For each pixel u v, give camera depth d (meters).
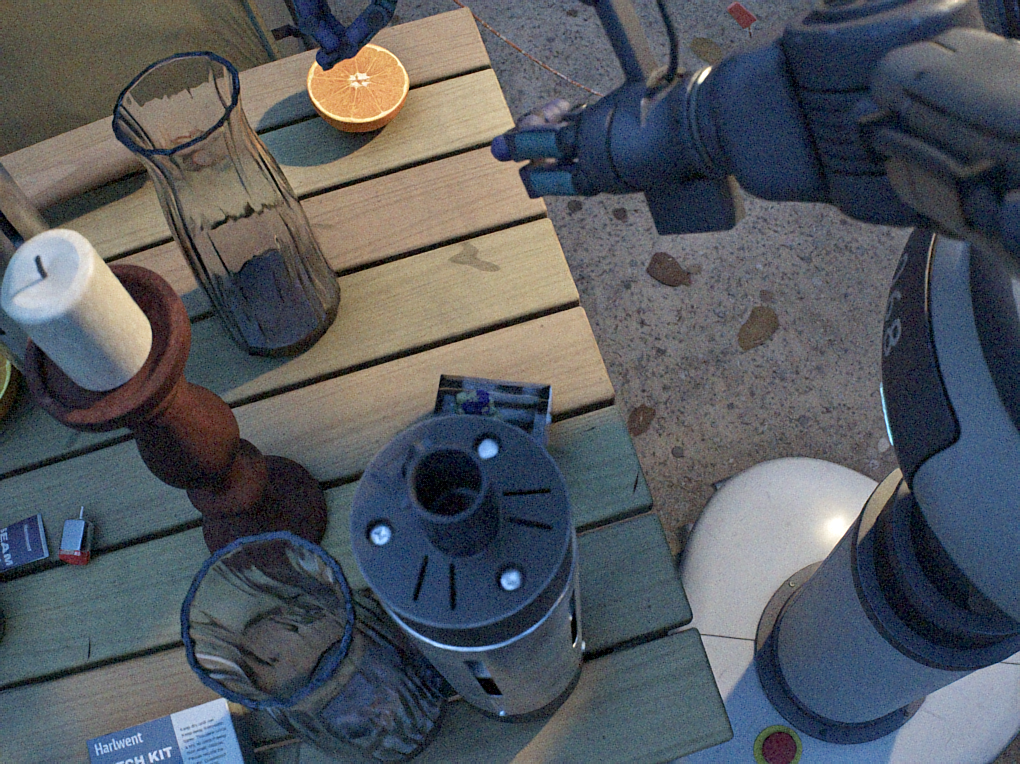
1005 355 0.341
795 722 0.926
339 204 0.685
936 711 0.922
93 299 0.342
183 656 0.563
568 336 0.630
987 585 0.372
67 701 0.555
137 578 0.585
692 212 0.353
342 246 0.671
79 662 0.565
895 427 0.398
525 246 0.660
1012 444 0.337
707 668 0.540
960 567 0.406
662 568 0.566
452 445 0.290
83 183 0.672
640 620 0.554
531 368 0.623
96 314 0.347
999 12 0.439
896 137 0.220
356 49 0.494
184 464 0.455
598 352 0.625
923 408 0.372
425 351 0.634
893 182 0.249
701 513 1.047
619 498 0.585
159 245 0.692
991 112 0.192
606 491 0.587
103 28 1.006
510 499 0.321
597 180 0.343
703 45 1.624
